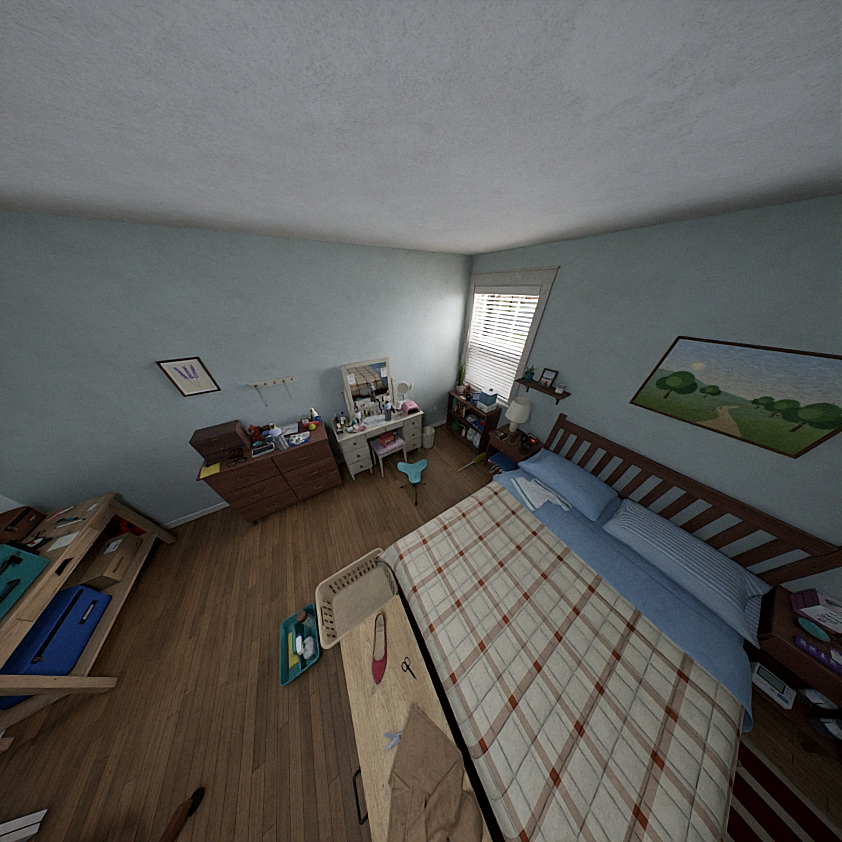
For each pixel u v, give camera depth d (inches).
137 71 13.16
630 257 50.64
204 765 40.39
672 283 46.39
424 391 116.03
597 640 39.65
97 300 46.59
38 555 46.63
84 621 49.34
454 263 87.12
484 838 27.45
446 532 56.65
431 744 33.02
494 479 74.90
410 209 36.67
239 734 43.18
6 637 37.47
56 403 50.80
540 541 55.08
